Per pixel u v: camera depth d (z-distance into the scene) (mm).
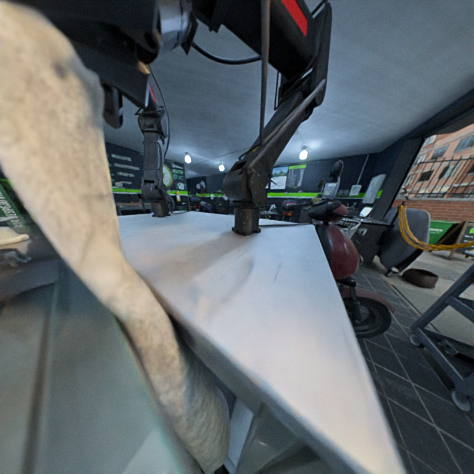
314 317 74
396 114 1654
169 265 129
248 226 237
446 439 455
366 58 1019
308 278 112
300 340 61
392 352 741
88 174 62
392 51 958
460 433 466
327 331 66
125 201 3274
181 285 100
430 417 506
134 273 64
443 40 870
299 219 4189
